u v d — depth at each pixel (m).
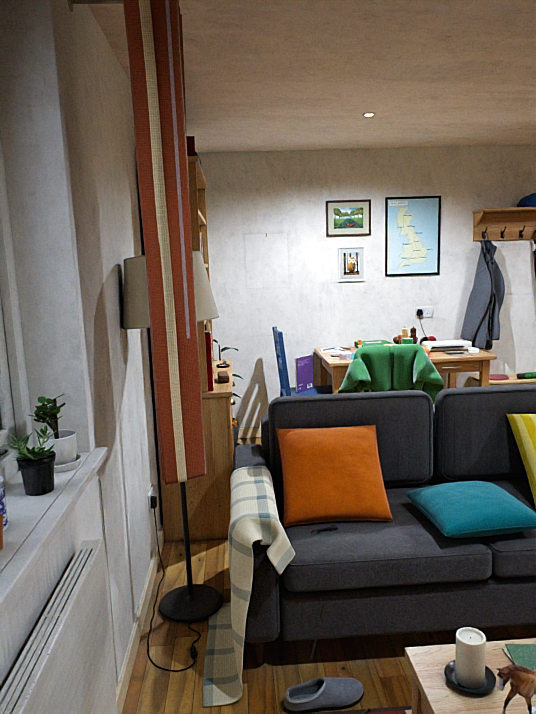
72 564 1.387
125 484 2.220
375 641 2.240
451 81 2.933
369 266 4.762
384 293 4.805
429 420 2.554
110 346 2.063
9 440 1.597
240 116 3.477
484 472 2.583
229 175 4.580
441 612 2.073
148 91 1.521
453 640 2.230
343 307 4.804
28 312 1.650
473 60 2.631
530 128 4.088
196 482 3.066
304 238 4.694
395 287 4.802
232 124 3.667
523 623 2.101
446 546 2.063
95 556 1.428
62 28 1.623
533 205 4.564
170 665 2.146
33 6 1.524
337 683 1.936
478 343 4.749
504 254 4.811
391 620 2.065
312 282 4.755
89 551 1.448
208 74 2.695
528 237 4.781
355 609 2.051
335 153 4.600
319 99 3.173
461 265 4.805
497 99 3.301
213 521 3.107
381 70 2.725
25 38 1.535
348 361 4.122
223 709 1.924
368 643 2.230
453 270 4.808
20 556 1.105
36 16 1.528
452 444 2.565
